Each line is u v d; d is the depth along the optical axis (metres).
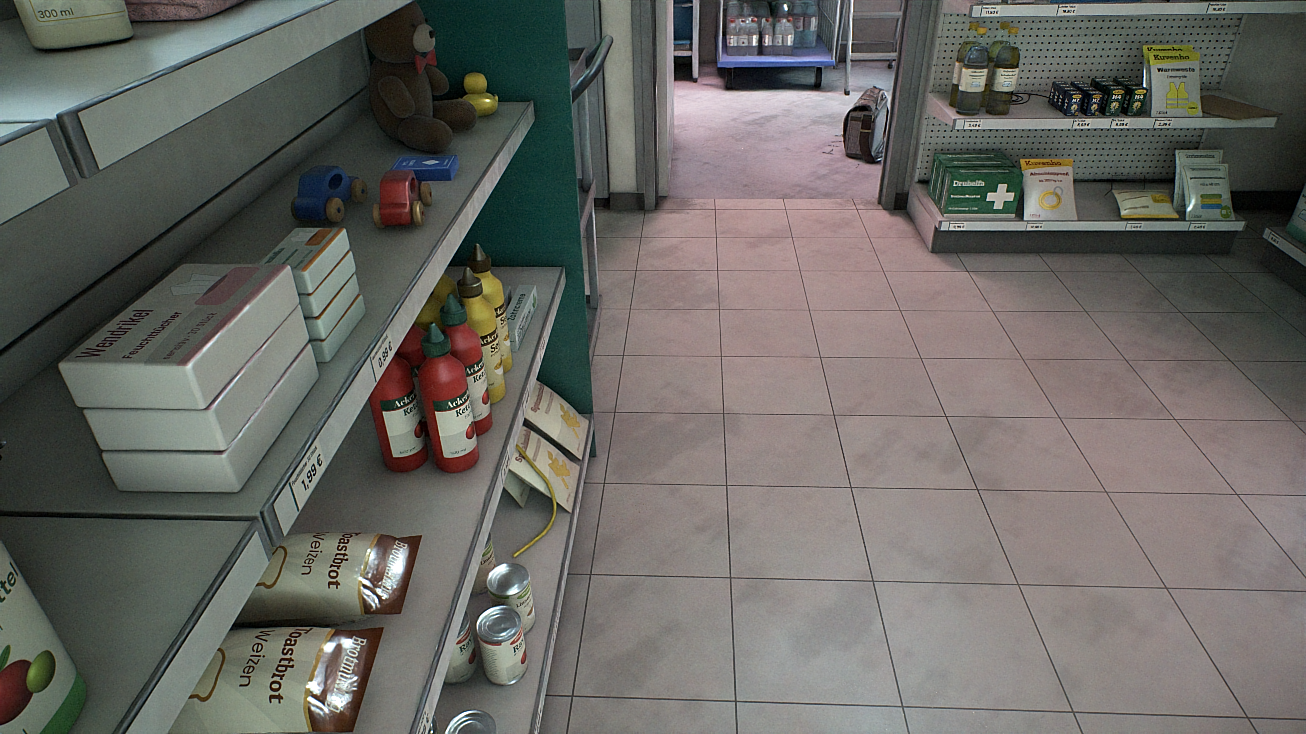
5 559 0.431
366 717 0.883
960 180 2.958
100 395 0.601
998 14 2.699
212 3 0.748
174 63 0.589
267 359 0.689
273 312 0.697
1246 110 2.856
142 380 0.591
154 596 0.560
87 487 0.659
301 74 1.341
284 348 0.718
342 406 0.759
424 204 1.152
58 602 0.557
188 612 0.547
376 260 1.014
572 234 1.785
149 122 0.540
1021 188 3.277
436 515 1.150
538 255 1.816
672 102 4.126
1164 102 2.815
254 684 0.808
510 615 1.370
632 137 3.383
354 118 1.550
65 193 0.842
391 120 1.354
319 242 0.811
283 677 0.814
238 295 0.673
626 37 3.177
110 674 0.507
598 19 3.129
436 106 1.422
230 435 0.632
